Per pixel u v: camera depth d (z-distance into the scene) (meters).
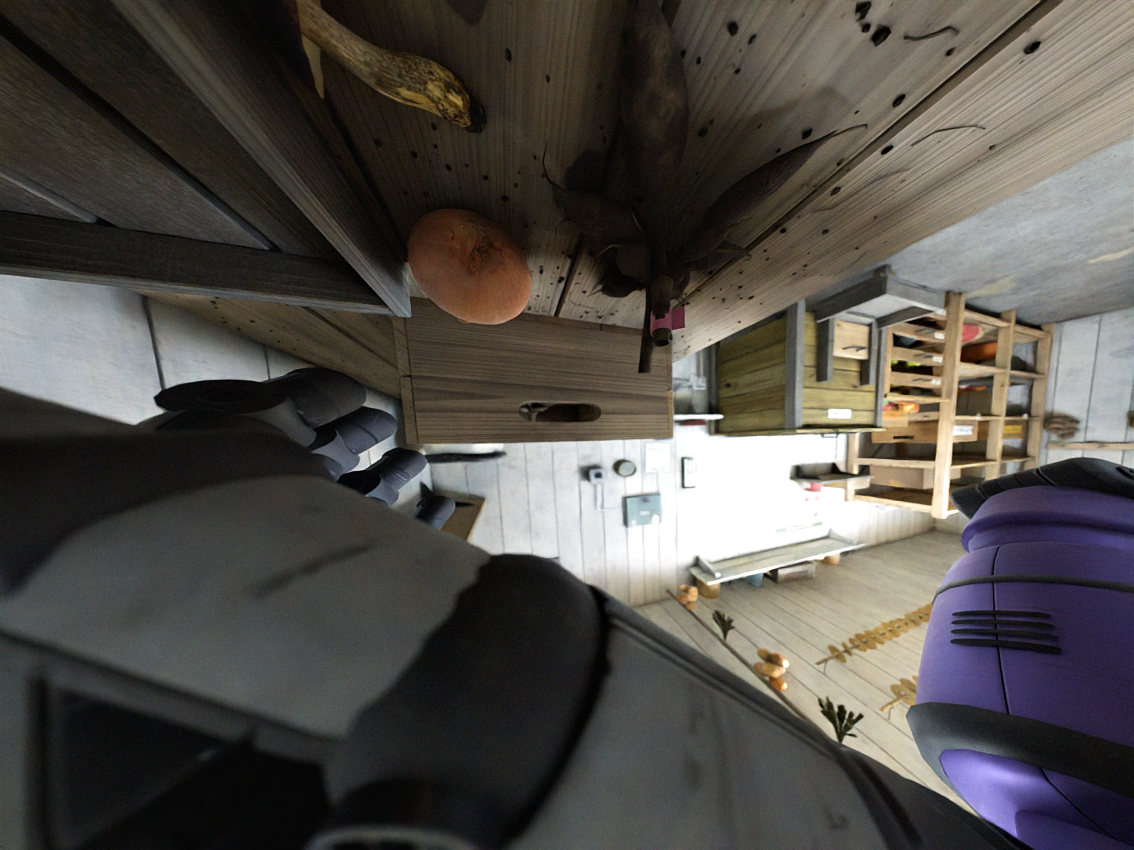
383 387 0.605
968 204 0.160
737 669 1.028
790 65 0.098
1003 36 0.094
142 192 0.133
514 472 1.166
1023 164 0.137
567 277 0.232
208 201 0.139
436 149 0.123
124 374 0.225
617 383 0.320
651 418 0.340
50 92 0.095
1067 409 1.831
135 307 0.235
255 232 0.165
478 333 0.264
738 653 1.035
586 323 0.301
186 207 0.141
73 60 0.088
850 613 1.335
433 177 0.136
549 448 1.209
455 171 0.133
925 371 1.494
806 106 0.111
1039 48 0.096
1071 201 0.864
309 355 0.390
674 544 1.483
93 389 0.207
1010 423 1.850
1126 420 1.659
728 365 1.354
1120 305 1.604
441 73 0.094
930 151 0.130
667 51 0.086
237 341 0.322
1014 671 0.119
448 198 0.148
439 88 0.095
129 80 0.093
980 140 0.125
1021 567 0.165
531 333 0.281
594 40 0.091
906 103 0.111
